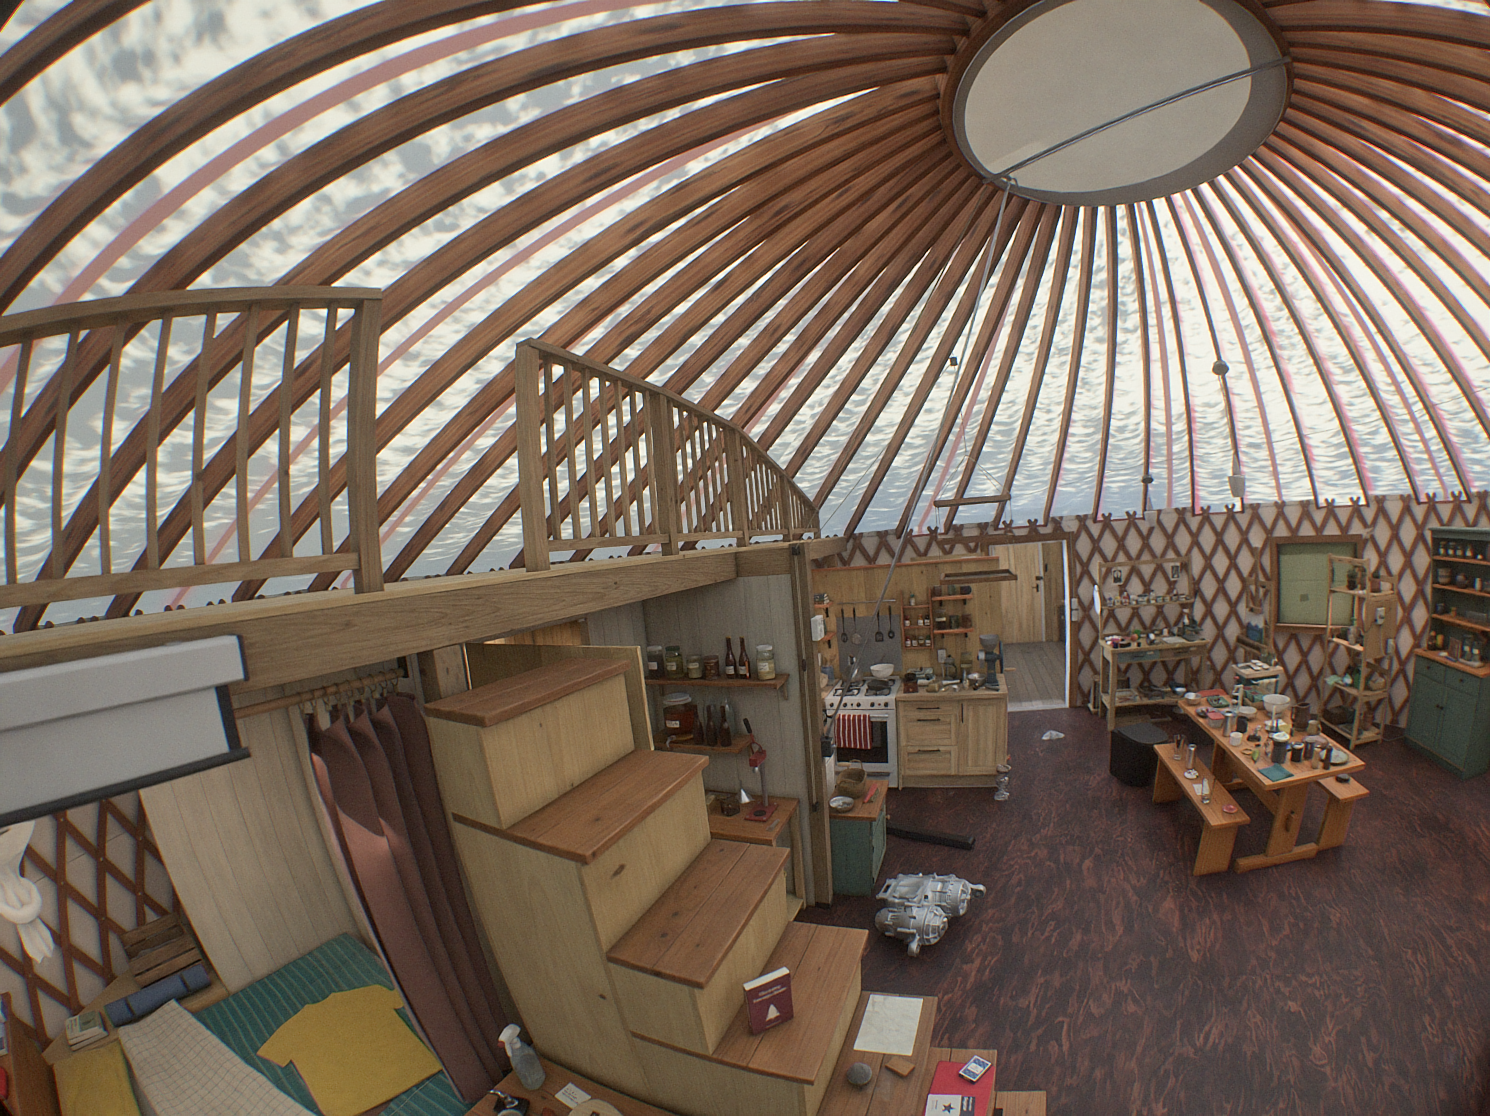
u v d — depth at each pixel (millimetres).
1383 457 2412
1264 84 796
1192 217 1843
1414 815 1580
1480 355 963
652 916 1139
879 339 3020
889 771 4446
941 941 2462
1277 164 1204
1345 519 3267
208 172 508
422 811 1191
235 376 1103
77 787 340
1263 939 1553
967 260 2420
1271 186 1335
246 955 1294
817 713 2883
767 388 3209
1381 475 2601
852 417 3878
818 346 3045
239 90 383
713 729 3145
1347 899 1419
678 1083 976
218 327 910
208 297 660
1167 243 2090
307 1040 1052
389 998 1428
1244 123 1029
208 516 1559
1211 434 3481
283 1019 1114
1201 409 3255
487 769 1063
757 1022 990
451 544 3494
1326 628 3300
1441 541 2130
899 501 5396
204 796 1368
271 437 1498
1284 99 810
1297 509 3769
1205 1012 1332
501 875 1096
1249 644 4052
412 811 1146
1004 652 8803
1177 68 915
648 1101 1034
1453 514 2016
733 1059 911
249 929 1362
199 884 1216
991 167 1736
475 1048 1080
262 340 994
